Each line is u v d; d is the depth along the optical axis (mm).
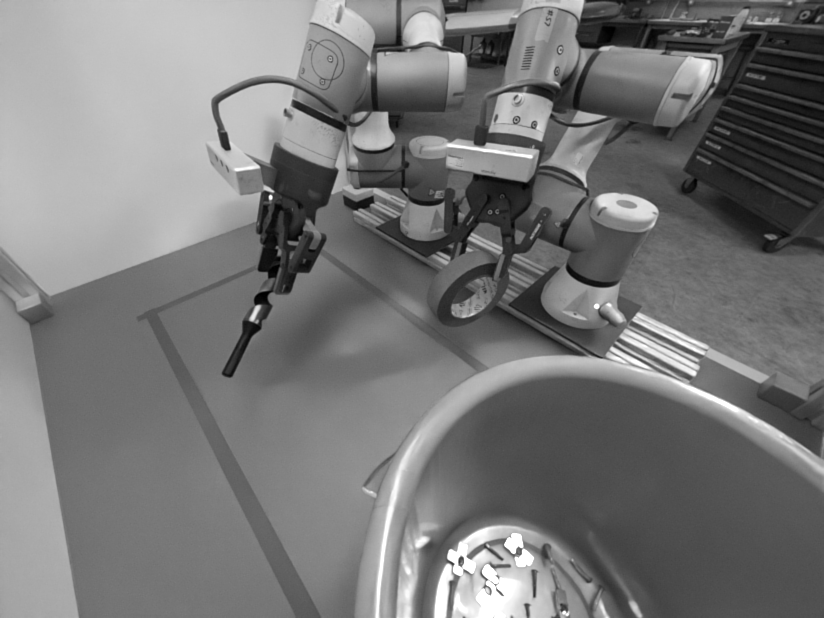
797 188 1964
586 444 286
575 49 358
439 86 394
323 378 550
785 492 199
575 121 547
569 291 568
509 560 369
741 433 208
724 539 235
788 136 2004
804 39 1921
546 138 3869
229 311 666
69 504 413
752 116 2183
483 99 309
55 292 703
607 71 369
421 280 740
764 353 1541
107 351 591
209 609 343
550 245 2207
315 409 509
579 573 363
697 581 257
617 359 542
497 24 2320
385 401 519
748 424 207
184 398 522
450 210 438
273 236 447
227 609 343
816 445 469
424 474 197
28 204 610
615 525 316
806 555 194
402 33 514
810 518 191
